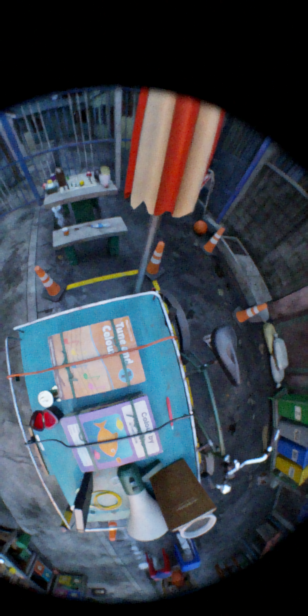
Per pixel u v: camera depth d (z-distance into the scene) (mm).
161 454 436
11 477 1171
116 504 394
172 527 195
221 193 1357
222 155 801
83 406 460
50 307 1527
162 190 125
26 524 992
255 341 1429
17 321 1509
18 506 1069
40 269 1127
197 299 1524
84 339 417
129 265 1603
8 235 1806
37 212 1892
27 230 1796
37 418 395
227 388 1346
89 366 404
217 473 1154
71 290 1556
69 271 1603
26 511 1058
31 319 1508
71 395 391
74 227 1226
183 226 1753
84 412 390
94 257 1632
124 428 365
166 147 69
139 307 528
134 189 142
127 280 1567
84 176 1076
